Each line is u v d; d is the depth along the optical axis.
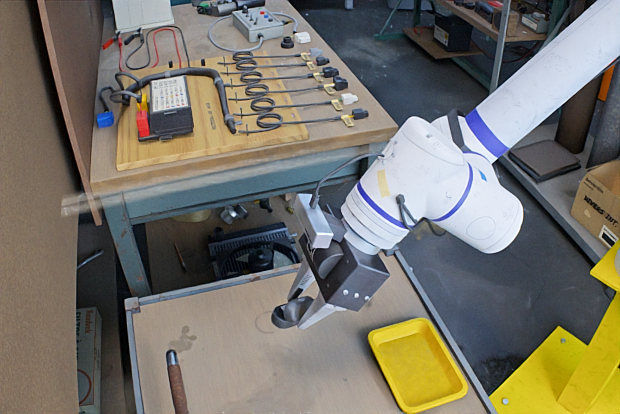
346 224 0.781
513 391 1.589
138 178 0.983
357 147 1.172
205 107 1.133
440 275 2.001
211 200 1.134
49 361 0.607
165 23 1.583
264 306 1.101
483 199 0.751
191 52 1.407
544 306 1.874
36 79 0.805
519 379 1.623
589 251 1.975
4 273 0.518
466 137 0.850
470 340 1.766
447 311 1.866
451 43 3.290
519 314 1.848
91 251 1.764
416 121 0.720
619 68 2.016
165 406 0.913
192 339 1.032
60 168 0.908
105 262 1.725
